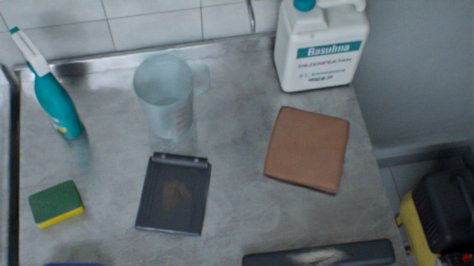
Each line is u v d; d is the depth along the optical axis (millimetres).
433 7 1349
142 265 1095
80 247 1110
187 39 1280
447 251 1772
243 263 1071
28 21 1141
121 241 1117
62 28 1176
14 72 1251
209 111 1260
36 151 1207
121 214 1143
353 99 1280
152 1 1152
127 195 1163
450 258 1708
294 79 1228
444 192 1739
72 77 1297
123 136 1227
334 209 1155
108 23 1187
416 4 1327
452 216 1703
